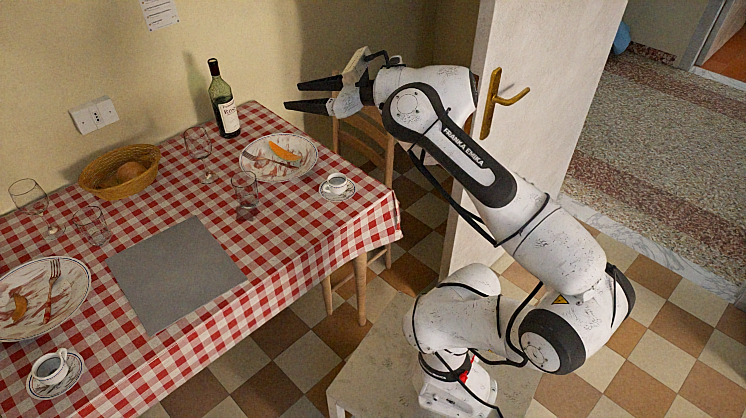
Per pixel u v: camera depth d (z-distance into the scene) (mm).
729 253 2343
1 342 1158
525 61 1452
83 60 1414
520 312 884
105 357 1131
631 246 2375
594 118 3145
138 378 1126
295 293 1420
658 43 3615
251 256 1345
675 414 1797
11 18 1244
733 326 2059
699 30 3379
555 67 1639
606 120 3129
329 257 1462
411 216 2521
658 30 3571
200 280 1282
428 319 985
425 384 1205
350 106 918
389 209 1548
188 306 1225
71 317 1207
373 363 1333
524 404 1253
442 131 749
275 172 1588
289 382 1886
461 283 1035
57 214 1461
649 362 1944
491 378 1293
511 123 1611
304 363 1942
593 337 719
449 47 2540
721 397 1842
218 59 1727
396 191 2656
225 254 1345
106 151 1602
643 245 2379
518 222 732
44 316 1193
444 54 2588
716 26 3416
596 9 1641
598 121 3122
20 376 1098
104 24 1406
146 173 1491
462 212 772
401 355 1350
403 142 803
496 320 903
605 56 1950
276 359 1954
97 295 1254
